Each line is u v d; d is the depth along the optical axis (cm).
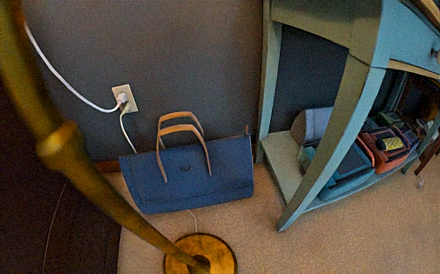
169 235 57.2
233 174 59.3
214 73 56.3
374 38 12.8
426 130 63.3
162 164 54.7
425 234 30.0
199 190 59.4
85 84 50.3
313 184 32.0
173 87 57.5
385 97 73.5
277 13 35.9
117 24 40.6
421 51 13.1
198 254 49.3
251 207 65.0
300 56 55.1
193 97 61.2
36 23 29.9
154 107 61.5
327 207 59.9
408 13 9.6
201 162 56.5
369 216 51.4
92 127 62.5
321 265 42.4
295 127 66.6
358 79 17.4
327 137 26.4
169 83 56.3
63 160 7.1
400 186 56.6
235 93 62.4
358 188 47.3
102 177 10.7
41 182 26.2
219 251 50.3
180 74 54.9
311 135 60.1
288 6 30.2
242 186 62.3
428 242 25.5
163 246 20.5
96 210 46.6
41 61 39.4
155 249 52.6
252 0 41.8
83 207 40.4
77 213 36.8
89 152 71.2
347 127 21.3
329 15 19.7
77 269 26.9
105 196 10.7
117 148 71.9
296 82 62.1
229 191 62.4
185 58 51.6
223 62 54.2
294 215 43.9
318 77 61.5
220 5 42.2
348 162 48.7
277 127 76.3
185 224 60.9
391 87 69.0
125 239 54.6
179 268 45.5
